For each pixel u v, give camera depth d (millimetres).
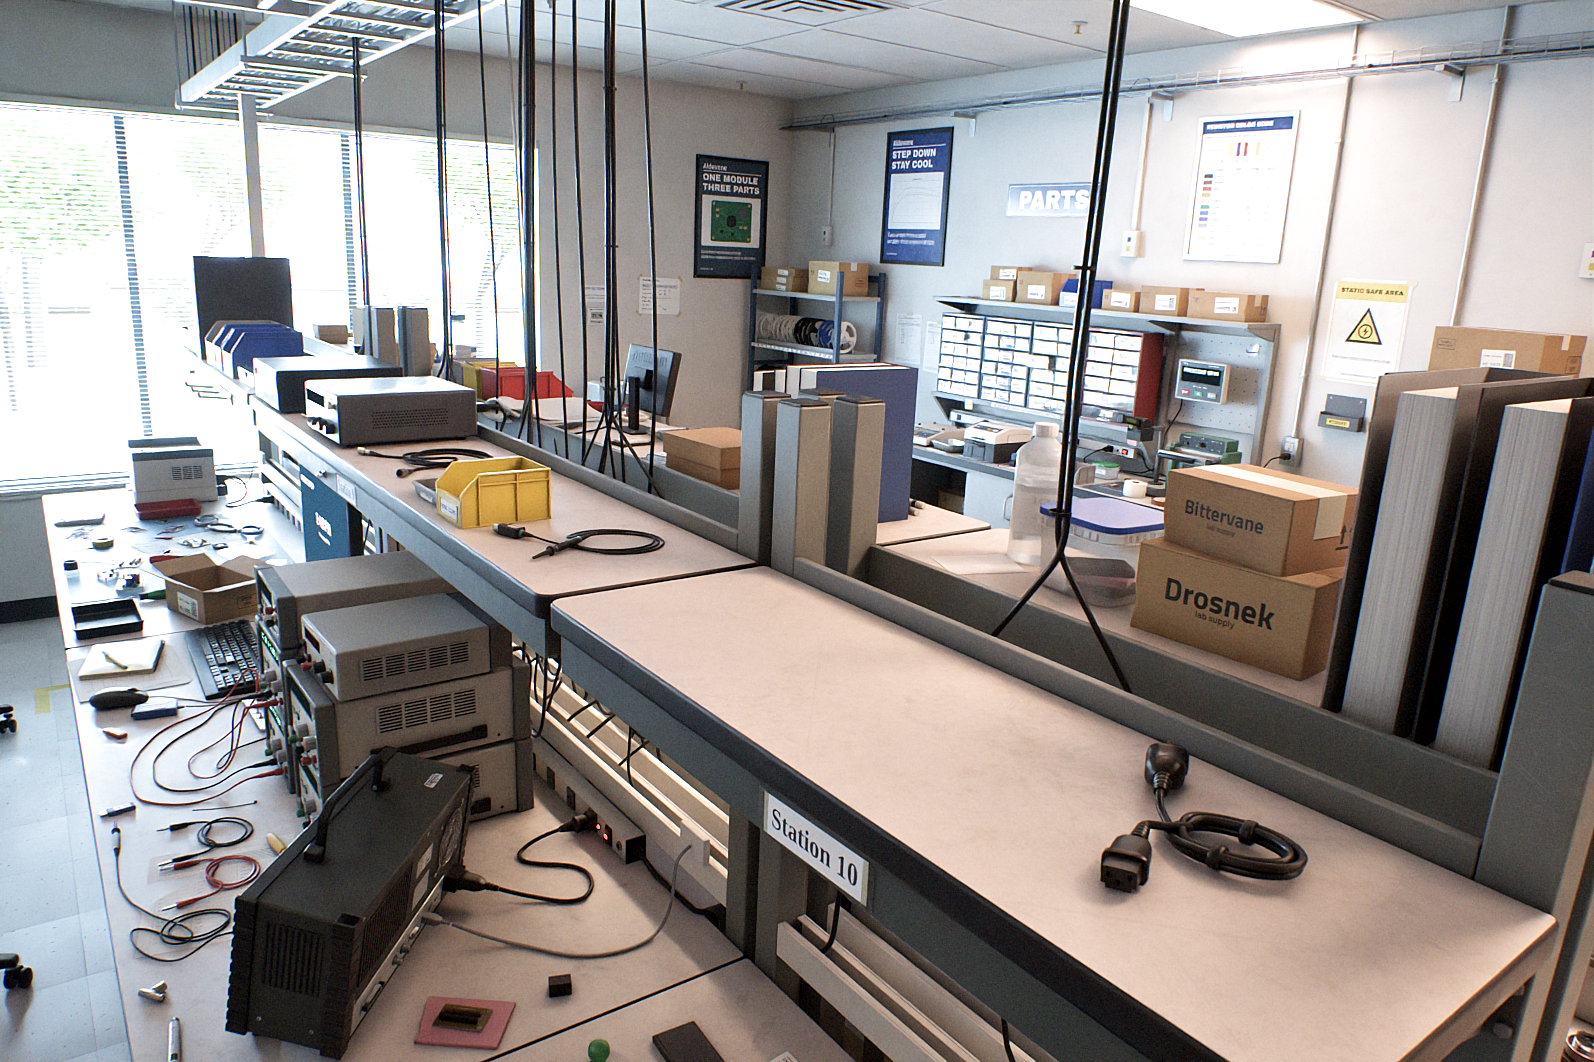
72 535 3445
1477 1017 608
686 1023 1384
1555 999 766
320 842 1358
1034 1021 669
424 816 1492
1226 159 4430
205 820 1819
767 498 1391
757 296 6910
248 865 1695
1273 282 4333
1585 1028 1445
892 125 6042
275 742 1972
